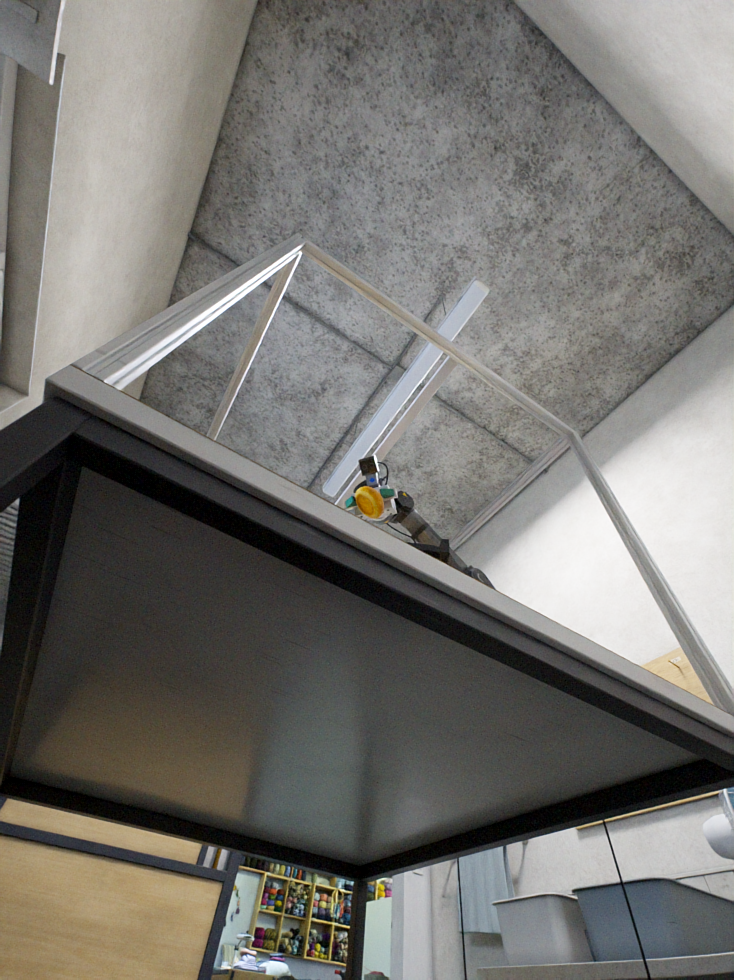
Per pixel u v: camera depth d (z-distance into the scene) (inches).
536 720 24.94
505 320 105.77
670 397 102.62
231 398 54.16
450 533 150.54
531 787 31.08
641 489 97.07
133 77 57.28
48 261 59.83
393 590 16.85
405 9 75.67
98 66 50.95
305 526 16.41
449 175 89.14
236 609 20.50
